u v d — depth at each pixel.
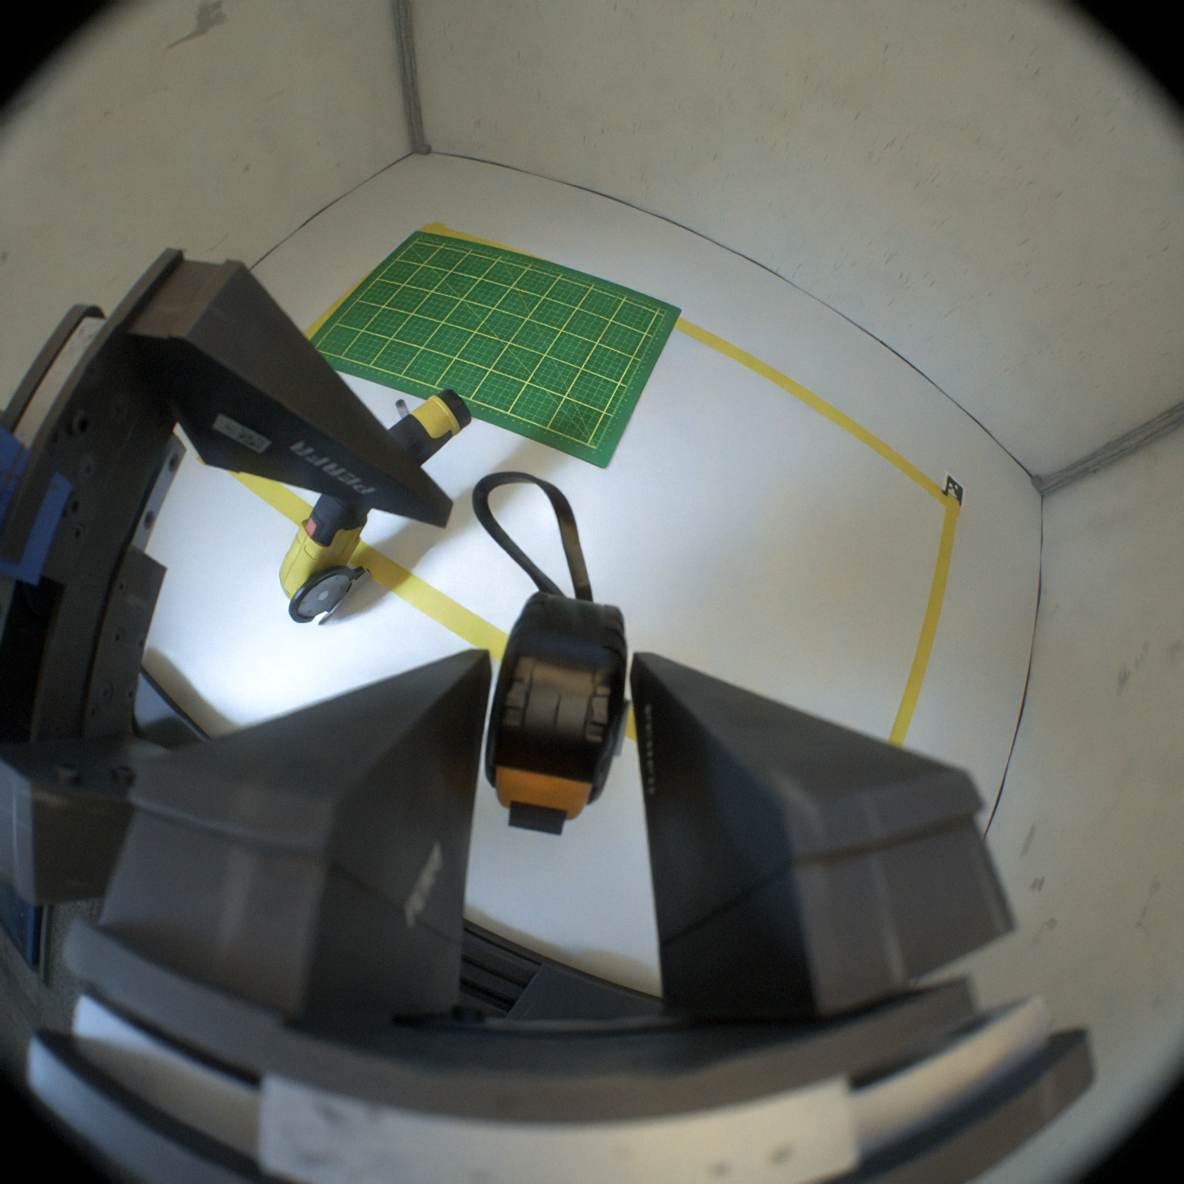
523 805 0.114
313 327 0.497
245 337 0.072
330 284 0.518
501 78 0.443
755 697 0.075
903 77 0.229
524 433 0.489
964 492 0.569
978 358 0.519
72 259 0.221
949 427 0.598
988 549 0.553
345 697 0.066
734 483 0.510
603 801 0.417
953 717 0.482
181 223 0.344
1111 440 0.430
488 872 0.387
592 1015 0.322
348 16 0.260
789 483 0.521
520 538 0.465
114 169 0.190
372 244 0.544
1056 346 0.401
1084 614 0.441
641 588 0.468
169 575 0.404
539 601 0.125
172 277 0.060
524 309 0.532
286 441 0.098
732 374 0.549
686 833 0.065
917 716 0.476
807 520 0.512
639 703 0.112
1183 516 0.279
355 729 0.052
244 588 0.416
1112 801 0.282
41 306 0.216
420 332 0.507
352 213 0.561
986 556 0.549
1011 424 0.570
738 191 0.514
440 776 0.069
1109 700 0.349
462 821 0.084
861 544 0.516
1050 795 0.382
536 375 0.509
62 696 0.060
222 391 0.078
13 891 0.589
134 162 0.209
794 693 0.463
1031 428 0.543
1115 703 0.337
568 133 0.522
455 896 0.073
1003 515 0.576
